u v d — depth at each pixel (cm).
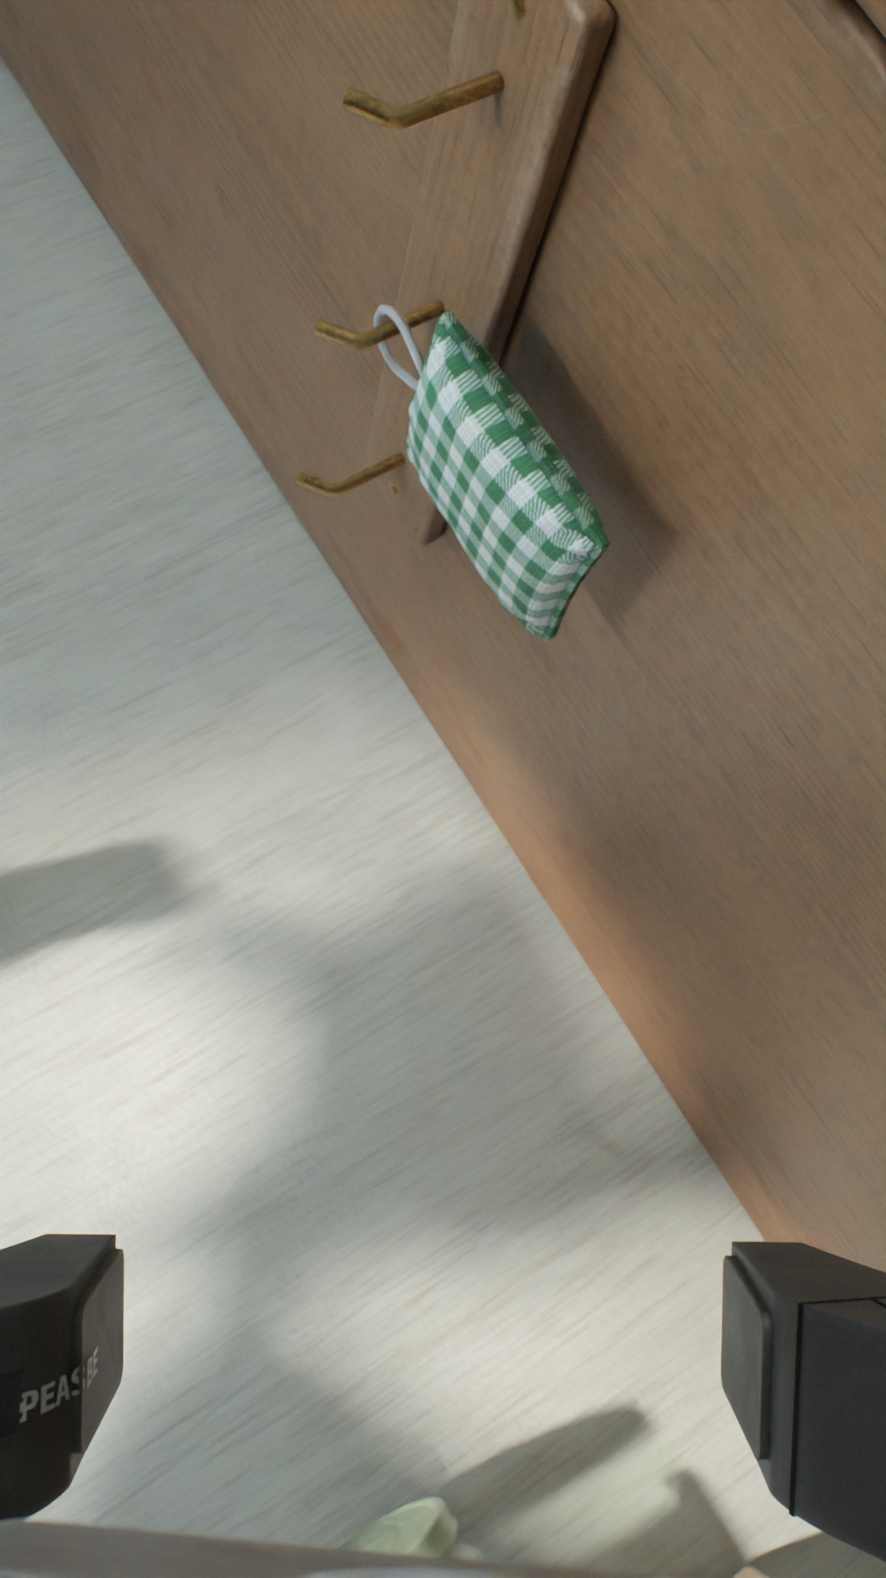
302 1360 64.9
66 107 76.4
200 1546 6.9
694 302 37.4
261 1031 69.0
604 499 46.8
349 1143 68.1
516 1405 65.9
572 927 71.2
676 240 36.8
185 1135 66.9
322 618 76.1
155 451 77.3
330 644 75.7
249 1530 62.4
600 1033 71.9
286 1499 63.0
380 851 72.7
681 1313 68.4
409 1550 54.2
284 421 70.9
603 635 51.9
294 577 76.5
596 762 58.2
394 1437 64.6
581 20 34.1
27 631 73.0
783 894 49.7
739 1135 65.4
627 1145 70.4
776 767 45.8
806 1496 13.5
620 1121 70.7
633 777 55.8
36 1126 65.9
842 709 40.9
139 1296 64.5
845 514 36.4
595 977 72.0
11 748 71.0
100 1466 62.1
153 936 69.5
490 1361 66.2
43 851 69.8
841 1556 66.3
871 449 34.3
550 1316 67.3
